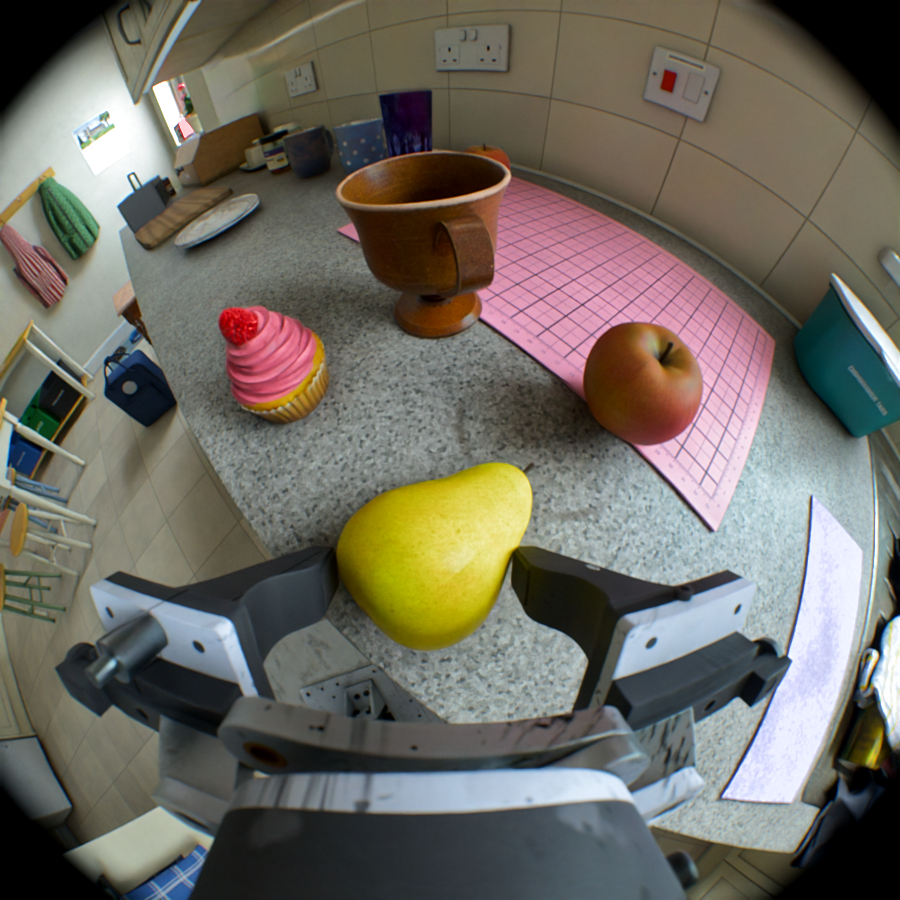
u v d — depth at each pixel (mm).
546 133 310
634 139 240
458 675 126
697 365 118
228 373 151
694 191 243
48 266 738
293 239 293
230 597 63
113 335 1543
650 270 253
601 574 85
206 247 323
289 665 472
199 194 476
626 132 238
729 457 164
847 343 128
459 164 143
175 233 393
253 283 258
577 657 126
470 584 91
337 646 493
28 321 789
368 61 297
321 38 253
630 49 126
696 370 117
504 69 236
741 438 170
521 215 293
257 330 137
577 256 255
